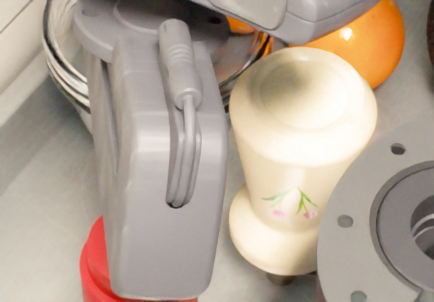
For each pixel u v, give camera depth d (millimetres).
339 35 778
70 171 787
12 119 741
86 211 769
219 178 422
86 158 794
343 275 433
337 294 428
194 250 433
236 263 749
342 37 777
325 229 445
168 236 428
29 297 731
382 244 442
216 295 736
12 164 769
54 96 779
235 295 736
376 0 435
